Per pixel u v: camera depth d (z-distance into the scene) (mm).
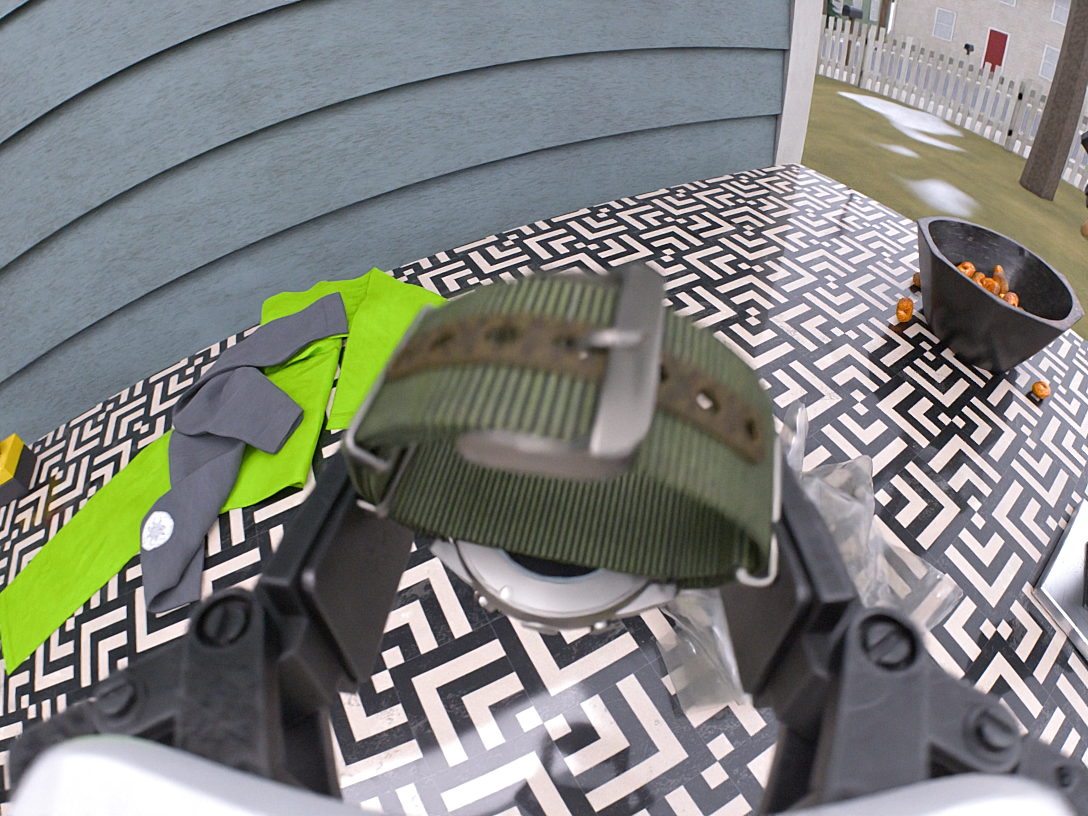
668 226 683
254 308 705
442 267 640
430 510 85
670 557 77
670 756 248
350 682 71
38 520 379
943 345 479
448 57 604
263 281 690
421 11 543
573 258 630
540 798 236
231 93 488
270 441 420
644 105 809
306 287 734
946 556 310
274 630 56
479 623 318
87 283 516
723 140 953
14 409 527
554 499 85
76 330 537
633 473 87
